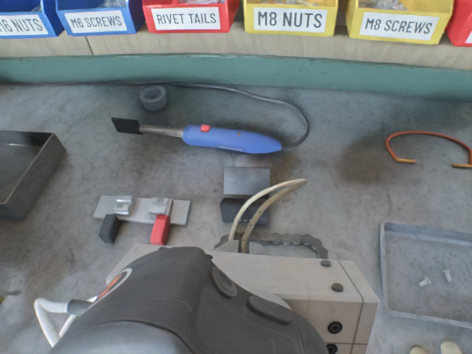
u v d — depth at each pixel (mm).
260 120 512
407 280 330
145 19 377
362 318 138
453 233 345
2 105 595
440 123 489
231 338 79
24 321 322
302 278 152
